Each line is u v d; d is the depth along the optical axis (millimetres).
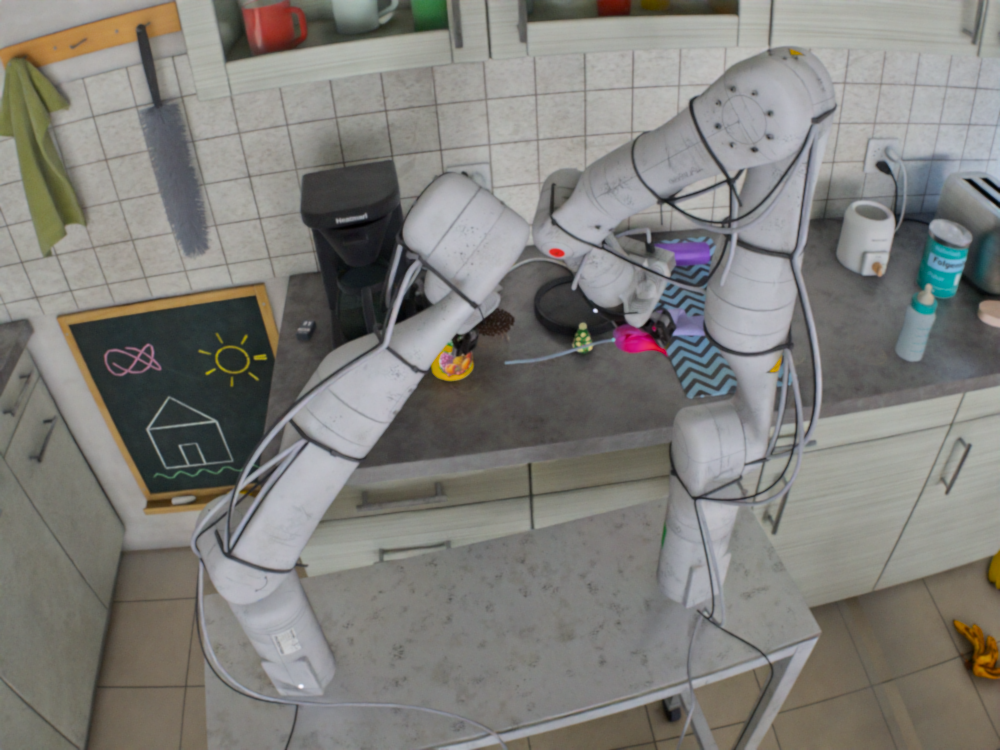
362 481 1249
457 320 732
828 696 1745
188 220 1453
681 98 1529
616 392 1334
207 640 838
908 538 1699
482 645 1021
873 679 1762
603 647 1007
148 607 2066
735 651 982
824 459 1440
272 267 1665
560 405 1317
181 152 1378
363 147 1517
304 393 756
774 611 1024
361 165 1334
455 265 718
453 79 1450
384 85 1439
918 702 1685
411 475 1254
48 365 1749
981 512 1695
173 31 1289
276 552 771
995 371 1308
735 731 1708
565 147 1575
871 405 1299
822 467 1455
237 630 1048
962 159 1687
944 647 1796
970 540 1776
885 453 1462
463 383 1375
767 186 688
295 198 1568
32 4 1203
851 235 1544
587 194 797
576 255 876
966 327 1416
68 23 1246
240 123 1443
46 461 1720
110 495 2067
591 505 1425
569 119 1535
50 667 1534
